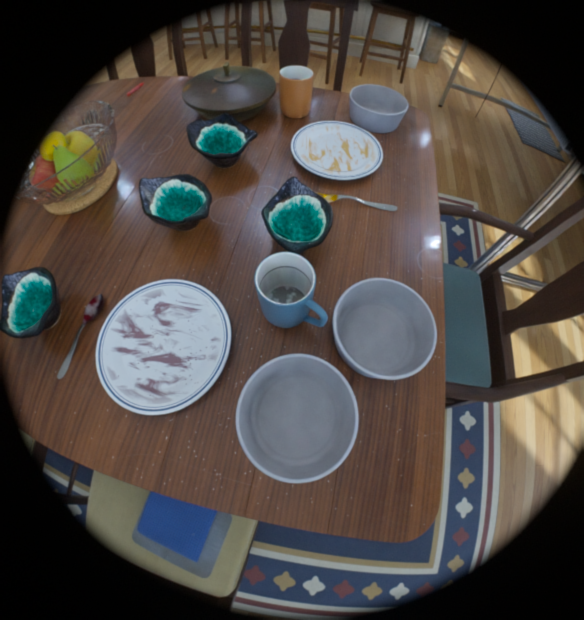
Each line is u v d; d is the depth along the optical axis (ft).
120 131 2.033
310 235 1.596
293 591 2.702
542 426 3.614
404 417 1.262
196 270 1.524
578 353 4.125
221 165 1.810
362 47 7.648
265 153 1.952
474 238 4.956
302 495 1.109
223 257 1.567
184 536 1.697
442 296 1.539
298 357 1.172
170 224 1.418
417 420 1.258
